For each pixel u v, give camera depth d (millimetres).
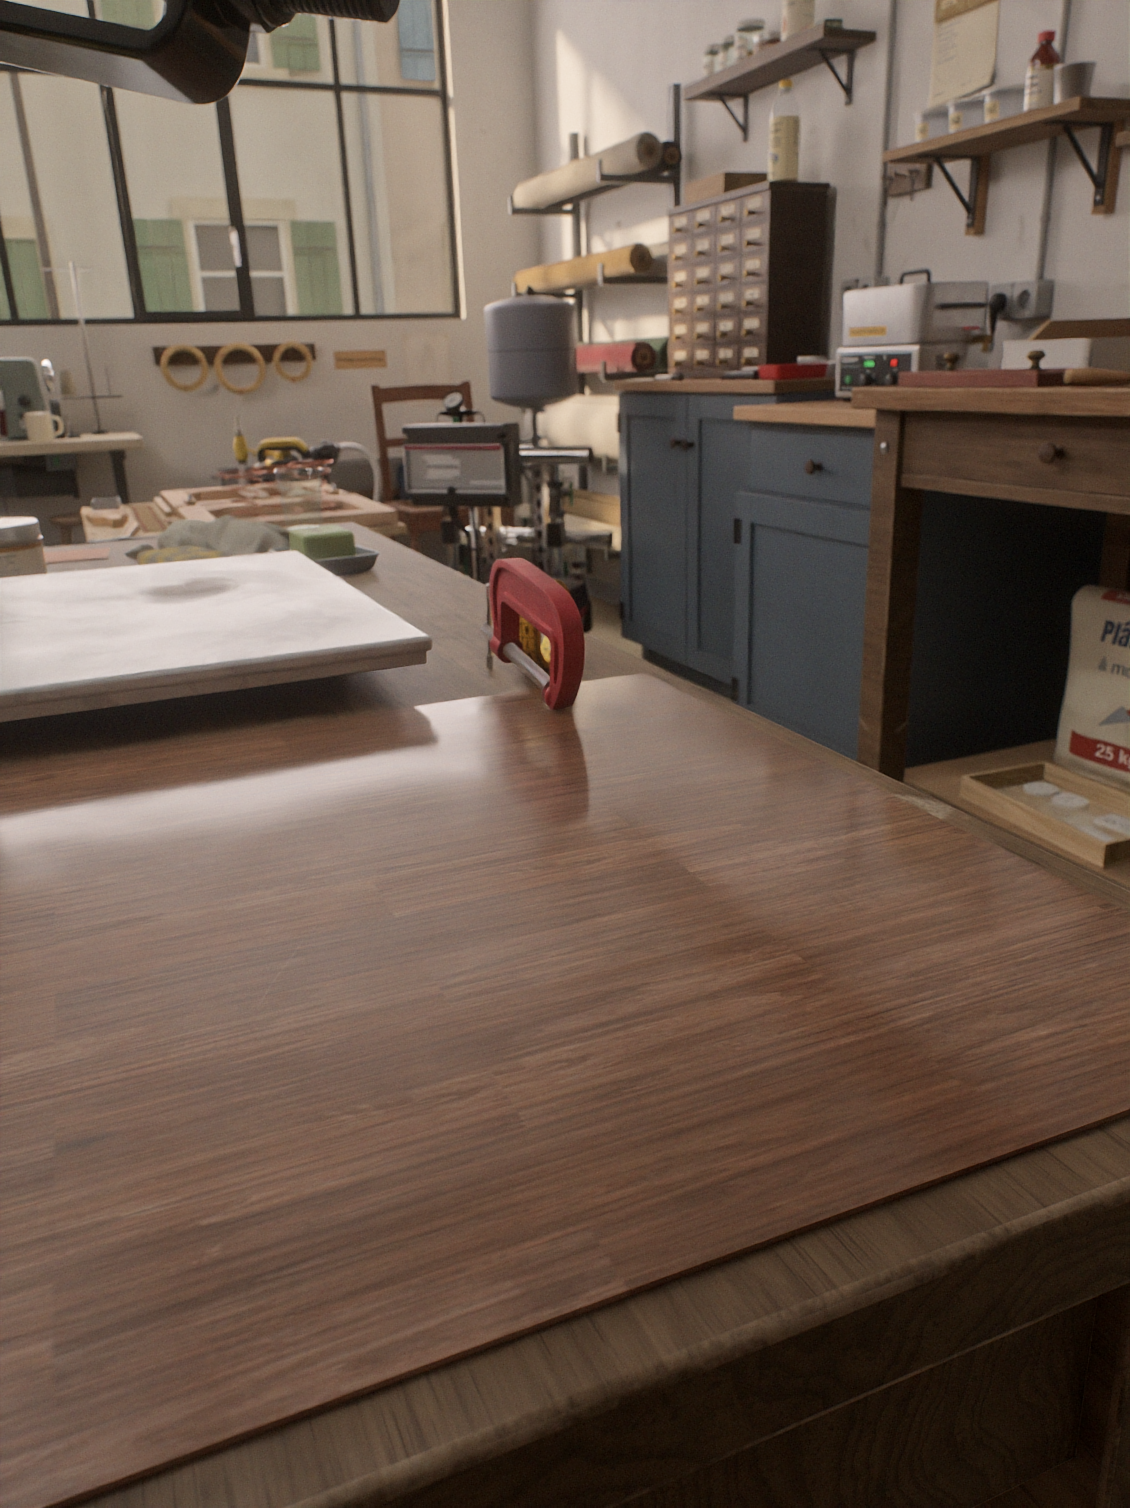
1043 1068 345
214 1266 280
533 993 395
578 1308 264
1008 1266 287
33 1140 329
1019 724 2433
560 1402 243
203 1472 231
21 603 912
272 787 601
